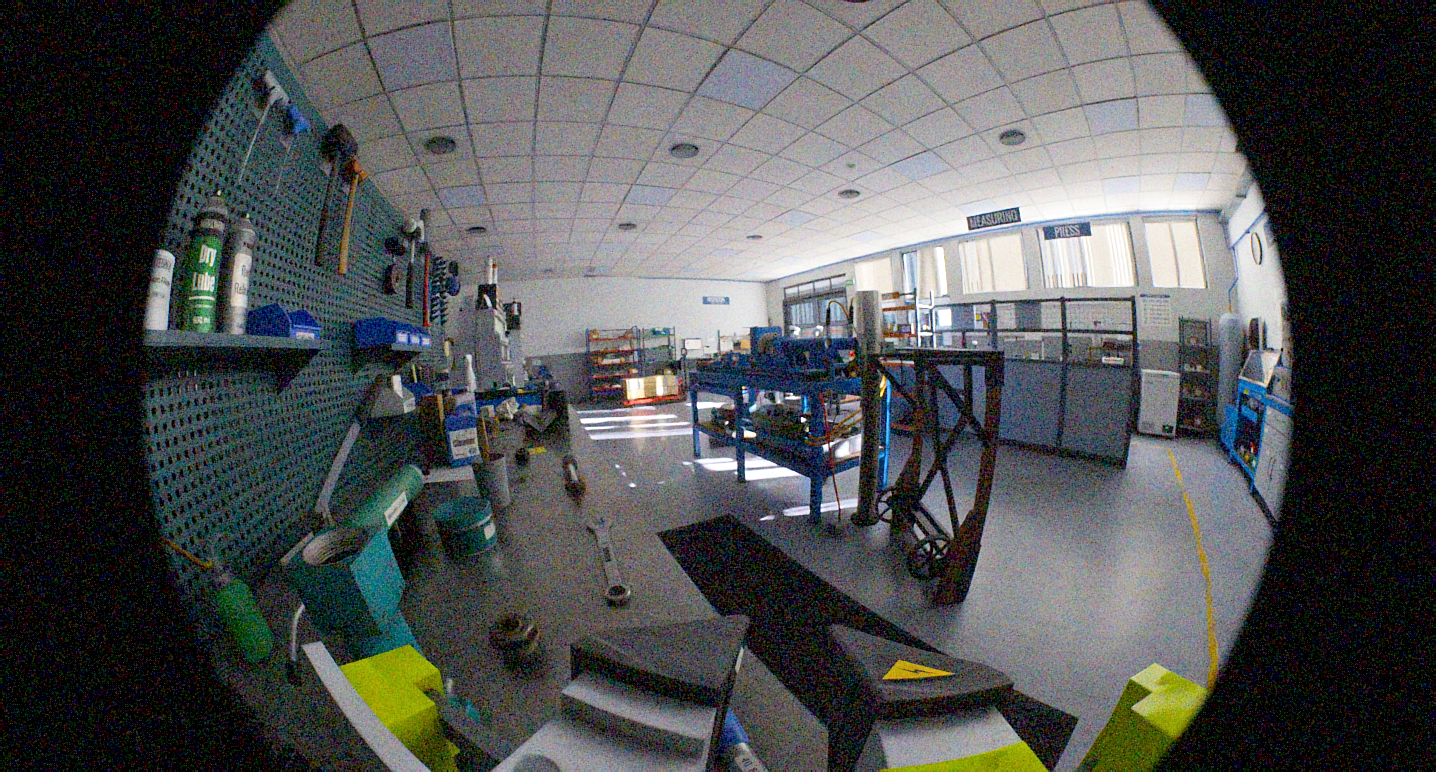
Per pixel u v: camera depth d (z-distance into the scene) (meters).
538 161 2.818
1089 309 3.283
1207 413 1.284
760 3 1.213
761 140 2.925
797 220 5.325
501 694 0.189
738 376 2.943
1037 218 3.685
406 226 0.870
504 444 1.038
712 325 10.343
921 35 1.234
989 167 2.728
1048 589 1.027
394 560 0.139
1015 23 0.767
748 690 0.222
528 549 0.444
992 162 2.604
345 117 1.021
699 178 3.761
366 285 0.669
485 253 5.230
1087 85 0.874
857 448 2.457
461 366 2.094
